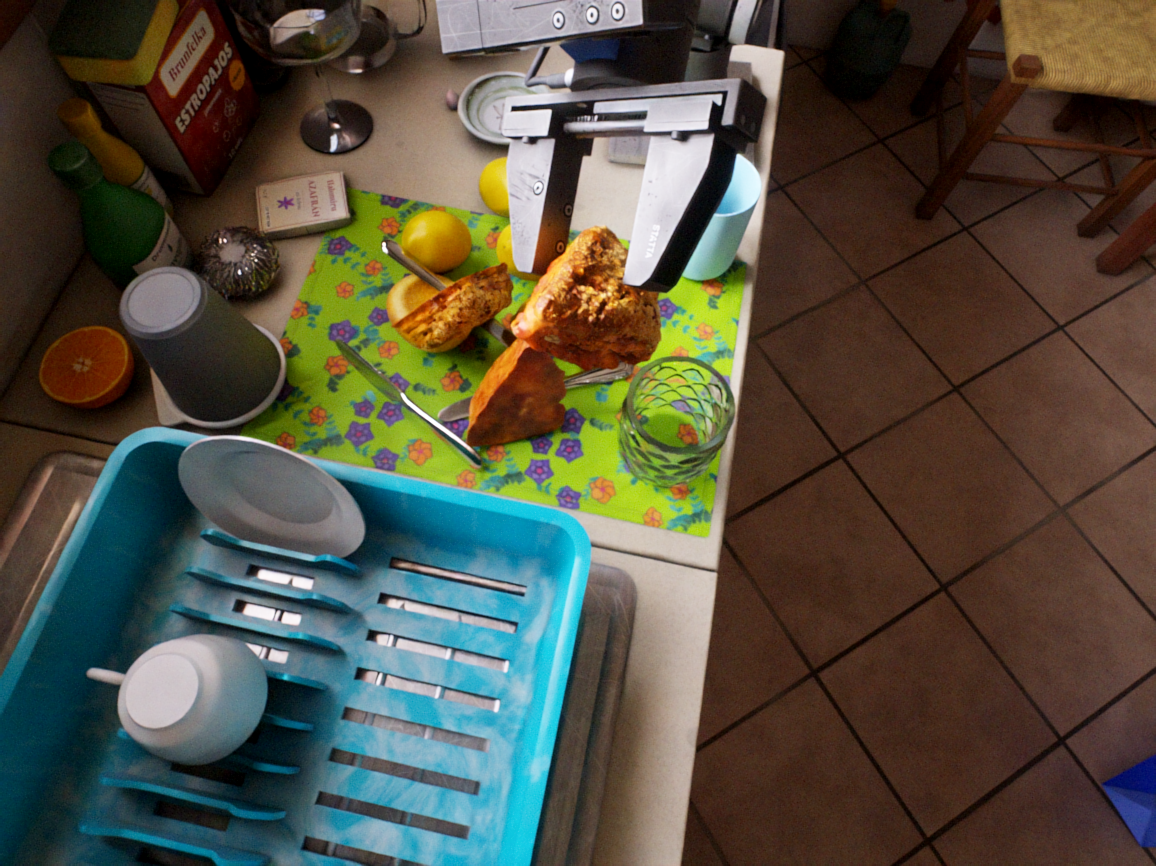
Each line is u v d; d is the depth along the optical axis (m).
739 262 0.711
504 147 0.760
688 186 0.347
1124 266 1.797
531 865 0.507
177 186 0.719
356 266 0.697
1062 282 1.819
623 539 0.600
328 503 0.542
